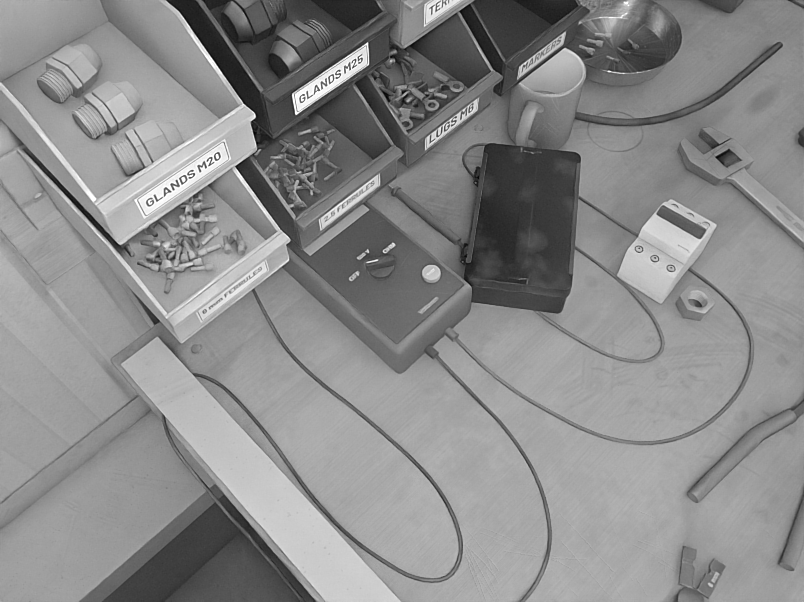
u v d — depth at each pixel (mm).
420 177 855
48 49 484
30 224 595
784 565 617
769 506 649
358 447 689
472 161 865
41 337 1053
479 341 742
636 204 825
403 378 724
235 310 770
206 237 548
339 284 718
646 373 719
